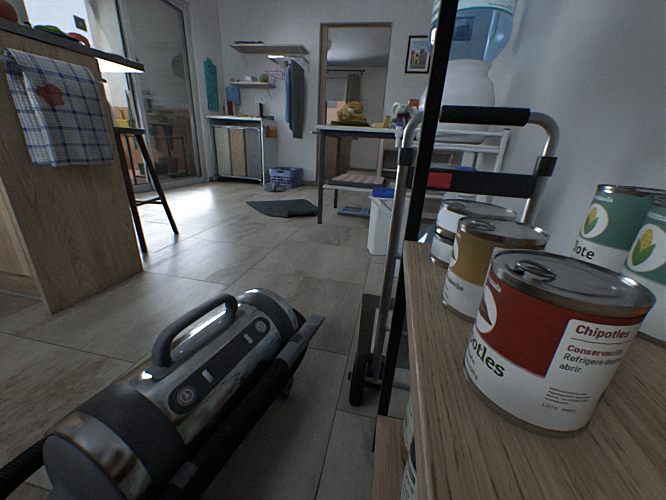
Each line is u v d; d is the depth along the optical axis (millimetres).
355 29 4406
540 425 136
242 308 628
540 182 512
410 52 3406
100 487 334
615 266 288
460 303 229
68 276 1000
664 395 167
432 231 2253
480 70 901
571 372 123
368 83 6524
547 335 123
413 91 3550
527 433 138
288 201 2987
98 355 806
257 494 513
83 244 1036
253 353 561
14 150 816
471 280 218
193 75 3462
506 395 142
